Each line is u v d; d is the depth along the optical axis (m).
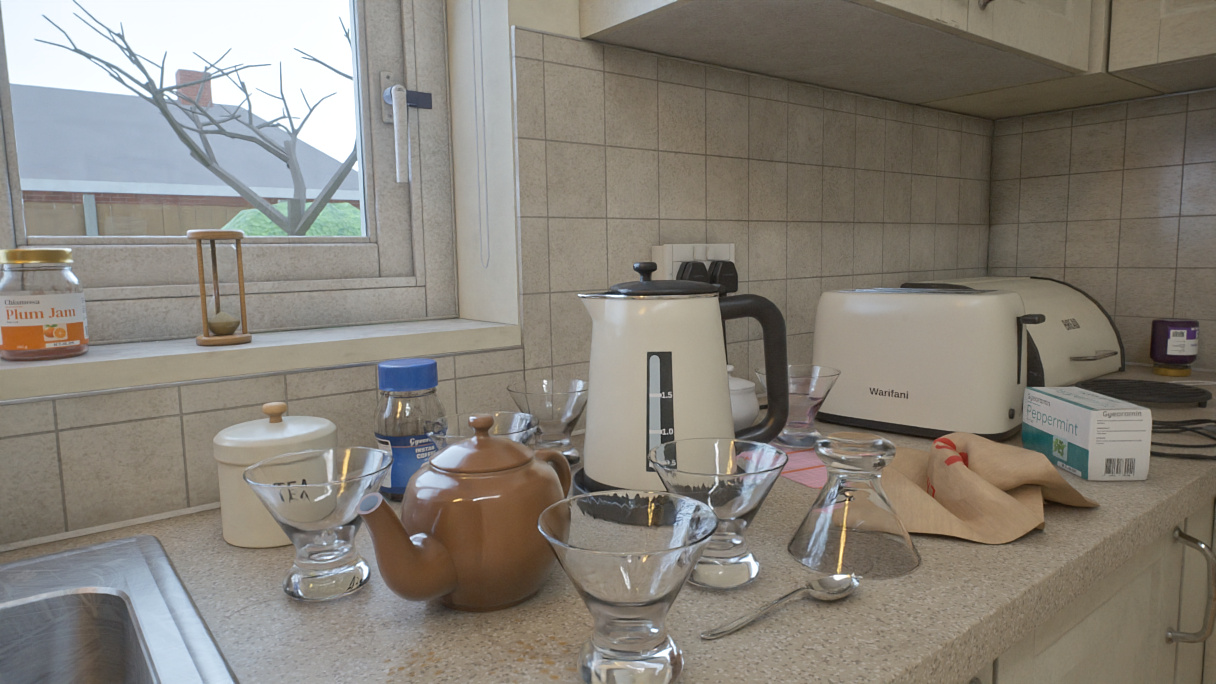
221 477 0.667
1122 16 1.261
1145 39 1.239
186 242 0.909
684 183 1.147
